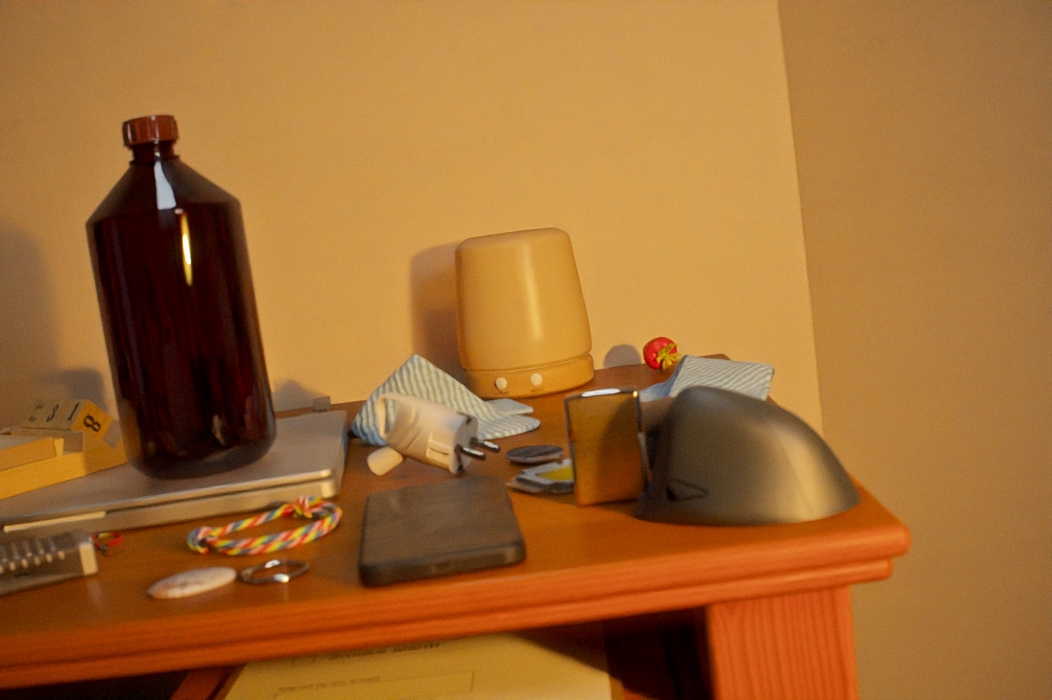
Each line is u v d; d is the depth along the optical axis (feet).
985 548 5.108
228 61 3.552
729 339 3.718
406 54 3.561
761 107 3.606
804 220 4.870
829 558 1.807
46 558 2.049
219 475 2.484
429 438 2.470
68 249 3.632
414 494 2.236
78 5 3.514
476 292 3.274
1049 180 4.861
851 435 5.017
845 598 1.929
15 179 3.594
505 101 3.589
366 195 3.626
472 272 3.275
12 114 3.562
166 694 2.305
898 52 4.768
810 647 1.938
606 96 3.593
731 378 2.970
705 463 1.924
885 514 1.868
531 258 3.241
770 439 1.901
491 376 3.296
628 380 3.373
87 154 3.587
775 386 3.744
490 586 1.807
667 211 3.651
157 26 3.531
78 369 3.692
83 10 3.517
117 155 3.590
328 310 3.679
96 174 3.597
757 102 3.604
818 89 4.786
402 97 3.581
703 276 3.685
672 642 2.315
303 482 2.415
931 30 4.756
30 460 2.572
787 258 3.681
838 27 4.748
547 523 2.068
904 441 5.025
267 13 3.532
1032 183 4.862
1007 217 4.883
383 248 3.652
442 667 2.338
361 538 1.996
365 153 3.605
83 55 3.539
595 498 2.136
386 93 3.578
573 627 2.462
